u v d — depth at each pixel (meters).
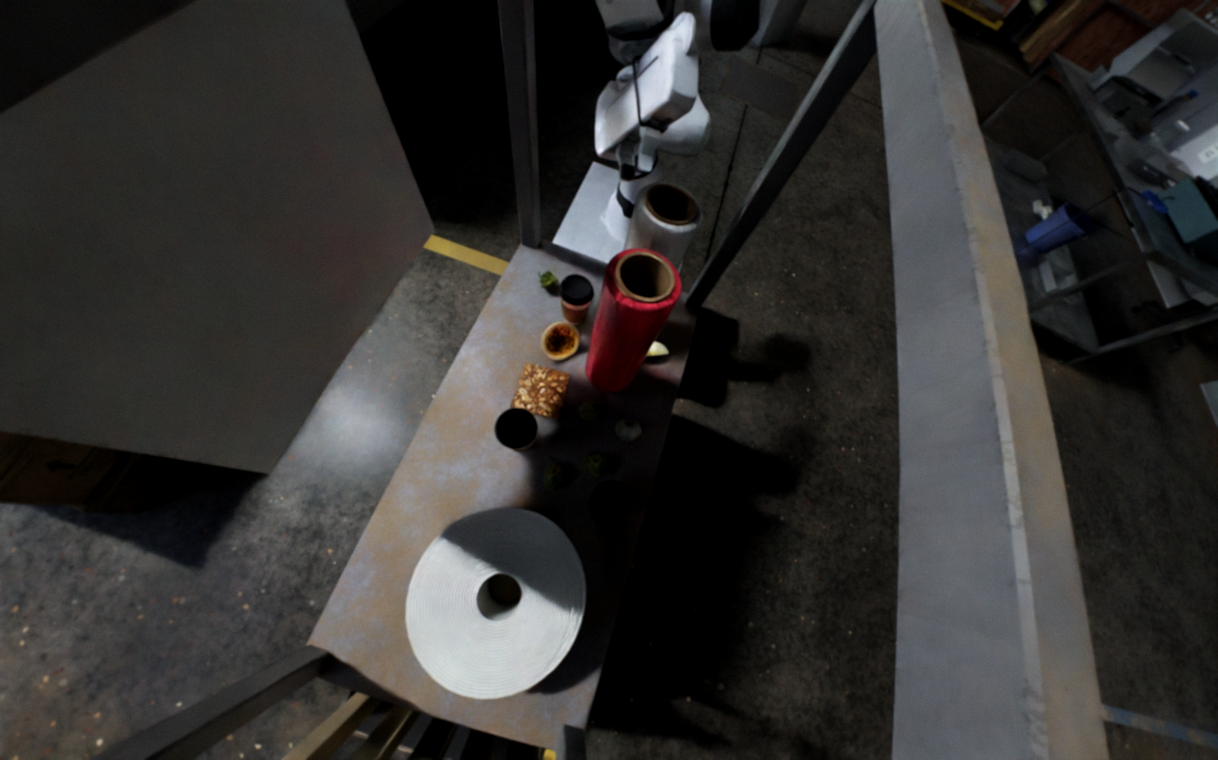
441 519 0.566
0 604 0.873
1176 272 1.460
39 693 0.832
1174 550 1.821
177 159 0.183
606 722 1.078
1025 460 0.098
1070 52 3.947
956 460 0.112
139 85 0.159
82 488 0.875
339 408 1.243
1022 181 2.551
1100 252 2.851
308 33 0.222
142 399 0.205
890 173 0.203
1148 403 2.242
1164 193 1.593
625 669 1.141
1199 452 2.183
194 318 0.219
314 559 1.073
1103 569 1.670
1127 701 1.443
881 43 0.269
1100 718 0.075
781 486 1.477
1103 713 1.400
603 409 0.687
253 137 0.215
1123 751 1.358
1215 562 1.858
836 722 1.200
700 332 1.664
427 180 1.662
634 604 1.216
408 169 0.364
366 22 1.802
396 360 1.344
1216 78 2.952
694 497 1.390
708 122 0.756
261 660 0.959
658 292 0.486
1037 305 1.857
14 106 0.127
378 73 1.857
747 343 1.697
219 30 0.179
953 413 0.119
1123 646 1.537
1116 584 1.655
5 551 0.912
